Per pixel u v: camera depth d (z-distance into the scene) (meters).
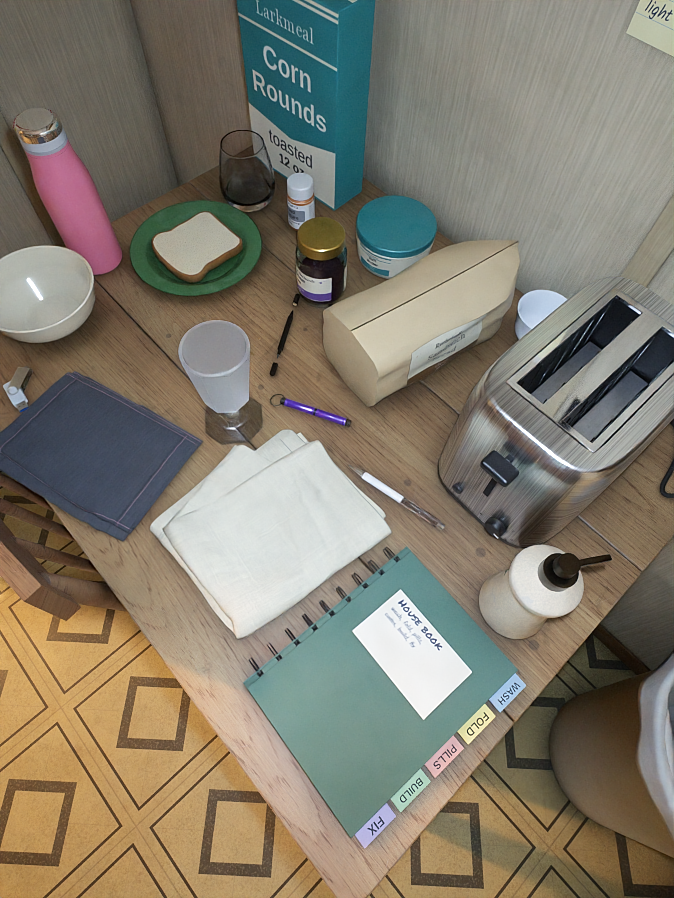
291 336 0.801
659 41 0.533
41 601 0.499
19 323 0.787
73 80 1.235
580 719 1.095
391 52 0.777
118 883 1.110
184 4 1.067
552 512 0.556
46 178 0.703
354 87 0.770
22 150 1.260
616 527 0.677
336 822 0.535
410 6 0.713
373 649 0.589
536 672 0.600
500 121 0.715
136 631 1.329
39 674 1.282
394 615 0.605
